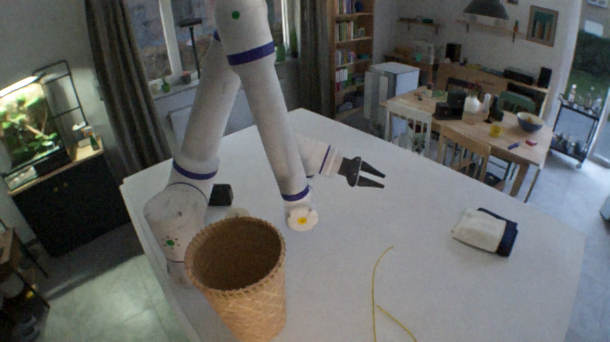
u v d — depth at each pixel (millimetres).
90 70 1971
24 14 1370
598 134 2660
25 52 1505
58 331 1370
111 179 2063
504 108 3301
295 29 3296
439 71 3806
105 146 2319
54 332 1355
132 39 1887
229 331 716
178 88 2528
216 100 755
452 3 3561
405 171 1336
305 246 982
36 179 1611
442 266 862
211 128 802
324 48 3228
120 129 2088
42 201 1685
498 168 2812
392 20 4336
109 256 2004
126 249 2078
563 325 590
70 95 1926
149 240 1016
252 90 633
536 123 1951
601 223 1909
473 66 3520
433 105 2386
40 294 1595
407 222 1050
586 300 1346
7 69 1439
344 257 931
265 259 735
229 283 752
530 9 2730
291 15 3207
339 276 868
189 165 839
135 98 2144
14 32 1368
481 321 676
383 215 1092
